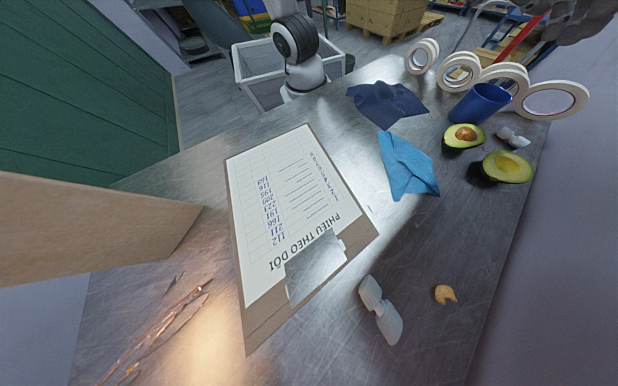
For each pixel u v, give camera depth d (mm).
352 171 305
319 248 218
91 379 156
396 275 206
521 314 176
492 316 196
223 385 154
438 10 3923
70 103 674
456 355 165
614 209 182
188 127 1296
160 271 209
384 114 410
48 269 130
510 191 279
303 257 213
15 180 113
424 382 155
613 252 157
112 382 155
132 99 1024
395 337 157
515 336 166
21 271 119
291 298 182
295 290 187
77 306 280
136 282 202
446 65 438
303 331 176
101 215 155
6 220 112
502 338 173
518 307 183
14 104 523
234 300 192
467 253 221
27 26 717
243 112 1417
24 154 476
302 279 194
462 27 3029
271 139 353
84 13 1131
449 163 316
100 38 1120
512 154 292
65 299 274
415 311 186
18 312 234
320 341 171
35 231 123
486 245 228
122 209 169
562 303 158
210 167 310
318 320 181
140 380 156
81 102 724
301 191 276
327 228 239
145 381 155
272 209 257
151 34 1532
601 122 294
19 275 119
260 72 991
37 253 125
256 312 183
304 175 296
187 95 1587
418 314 184
